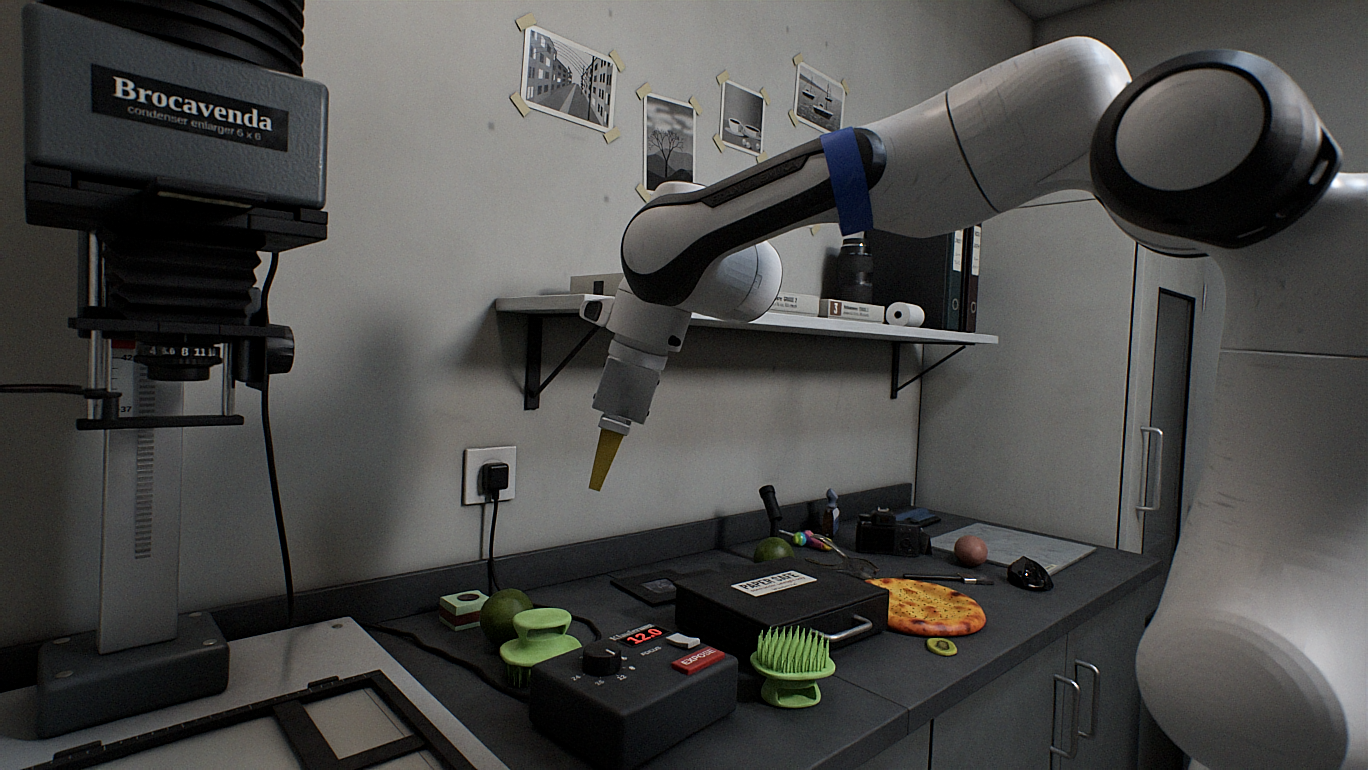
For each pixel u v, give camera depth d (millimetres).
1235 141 396
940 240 1582
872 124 575
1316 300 416
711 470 1424
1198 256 542
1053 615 1125
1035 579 1241
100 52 458
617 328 769
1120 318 1595
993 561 1393
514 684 818
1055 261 1699
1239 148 396
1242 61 400
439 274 1028
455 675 836
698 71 1345
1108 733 1374
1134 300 1579
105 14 469
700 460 1402
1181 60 417
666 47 1290
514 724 735
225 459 860
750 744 718
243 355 624
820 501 1649
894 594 1150
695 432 1389
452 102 1027
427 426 1027
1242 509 434
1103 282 1622
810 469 1643
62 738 643
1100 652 1320
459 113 1035
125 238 487
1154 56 2080
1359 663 378
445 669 850
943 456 1904
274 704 659
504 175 1088
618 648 731
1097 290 1631
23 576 748
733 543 1456
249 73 511
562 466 1187
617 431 779
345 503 956
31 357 742
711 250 612
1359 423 404
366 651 833
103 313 565
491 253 1081
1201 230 428
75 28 450
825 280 1644
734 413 1461
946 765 923
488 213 1074
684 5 1313
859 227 587
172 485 720
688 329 1362
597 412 1229
